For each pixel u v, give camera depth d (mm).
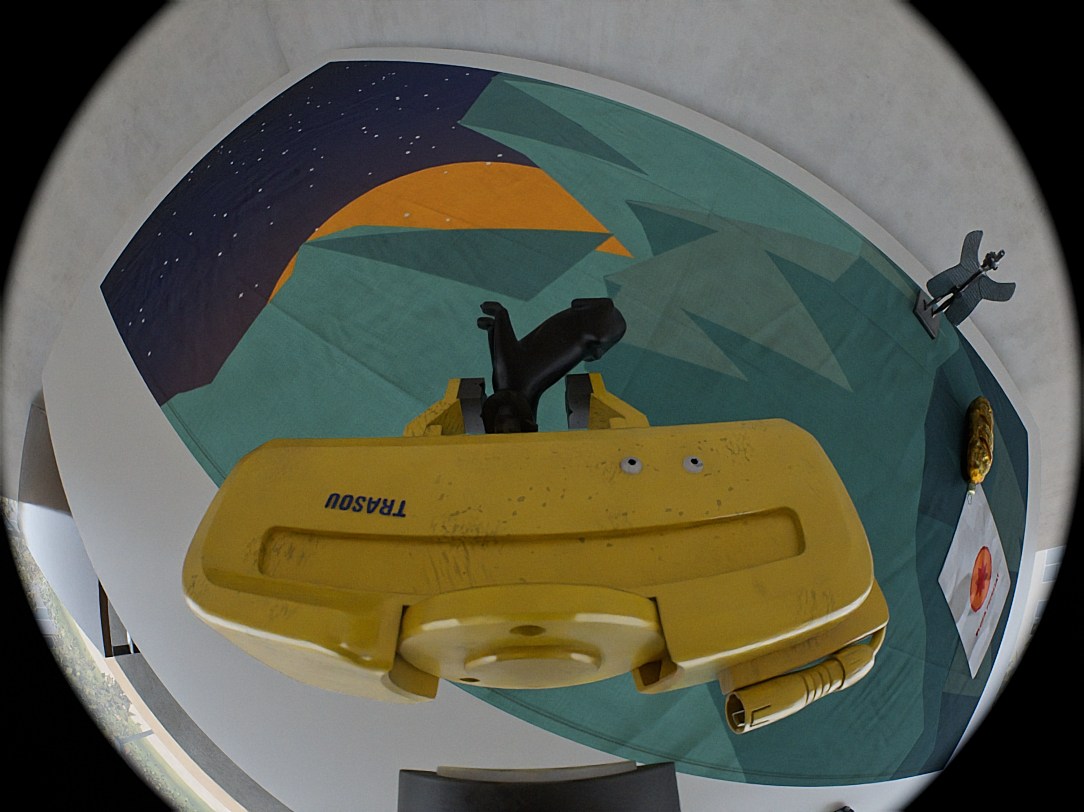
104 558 178
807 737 160
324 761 154
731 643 61
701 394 244
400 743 167
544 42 412
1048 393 233
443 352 249
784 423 114
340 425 231
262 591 62
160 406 229
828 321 269
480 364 246
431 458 106
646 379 246
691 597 70
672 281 272
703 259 281
